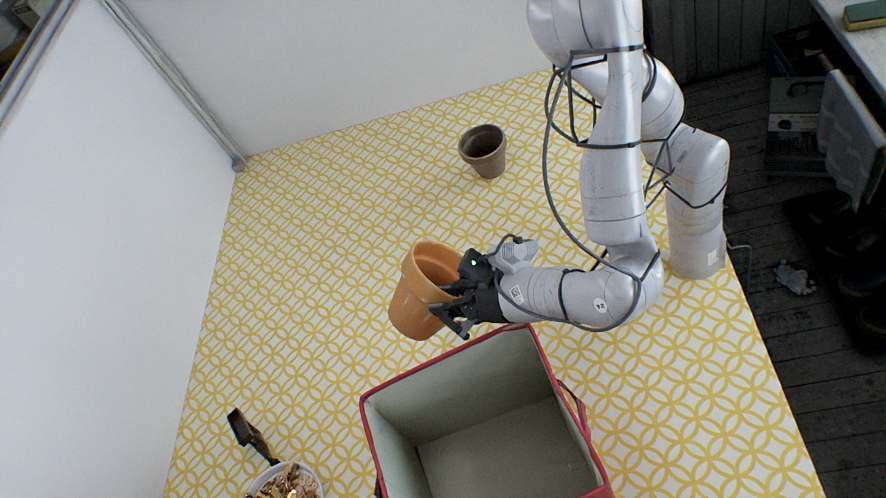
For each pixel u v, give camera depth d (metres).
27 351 1.064
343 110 1.762
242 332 1.476
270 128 1.798
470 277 0.845
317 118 1.779
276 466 1.172
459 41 1.609
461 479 1.062
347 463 1.199
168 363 1.387
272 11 1.518
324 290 1.474
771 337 2.003
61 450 1.082
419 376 0.957
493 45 1.623
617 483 1.030
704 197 1.002
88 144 1.309
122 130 1.420
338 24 1.554
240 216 1.727
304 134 1.822
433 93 1.732
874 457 1.724
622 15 0.628
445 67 1.668
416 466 1.055
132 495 1.206
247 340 1.457
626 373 1.133
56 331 1.128
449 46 1.619
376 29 1.570
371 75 1.676
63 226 1.198
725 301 1.154
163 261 1.450
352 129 1.799
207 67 1.630
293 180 1.747
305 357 1.377
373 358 1.320
